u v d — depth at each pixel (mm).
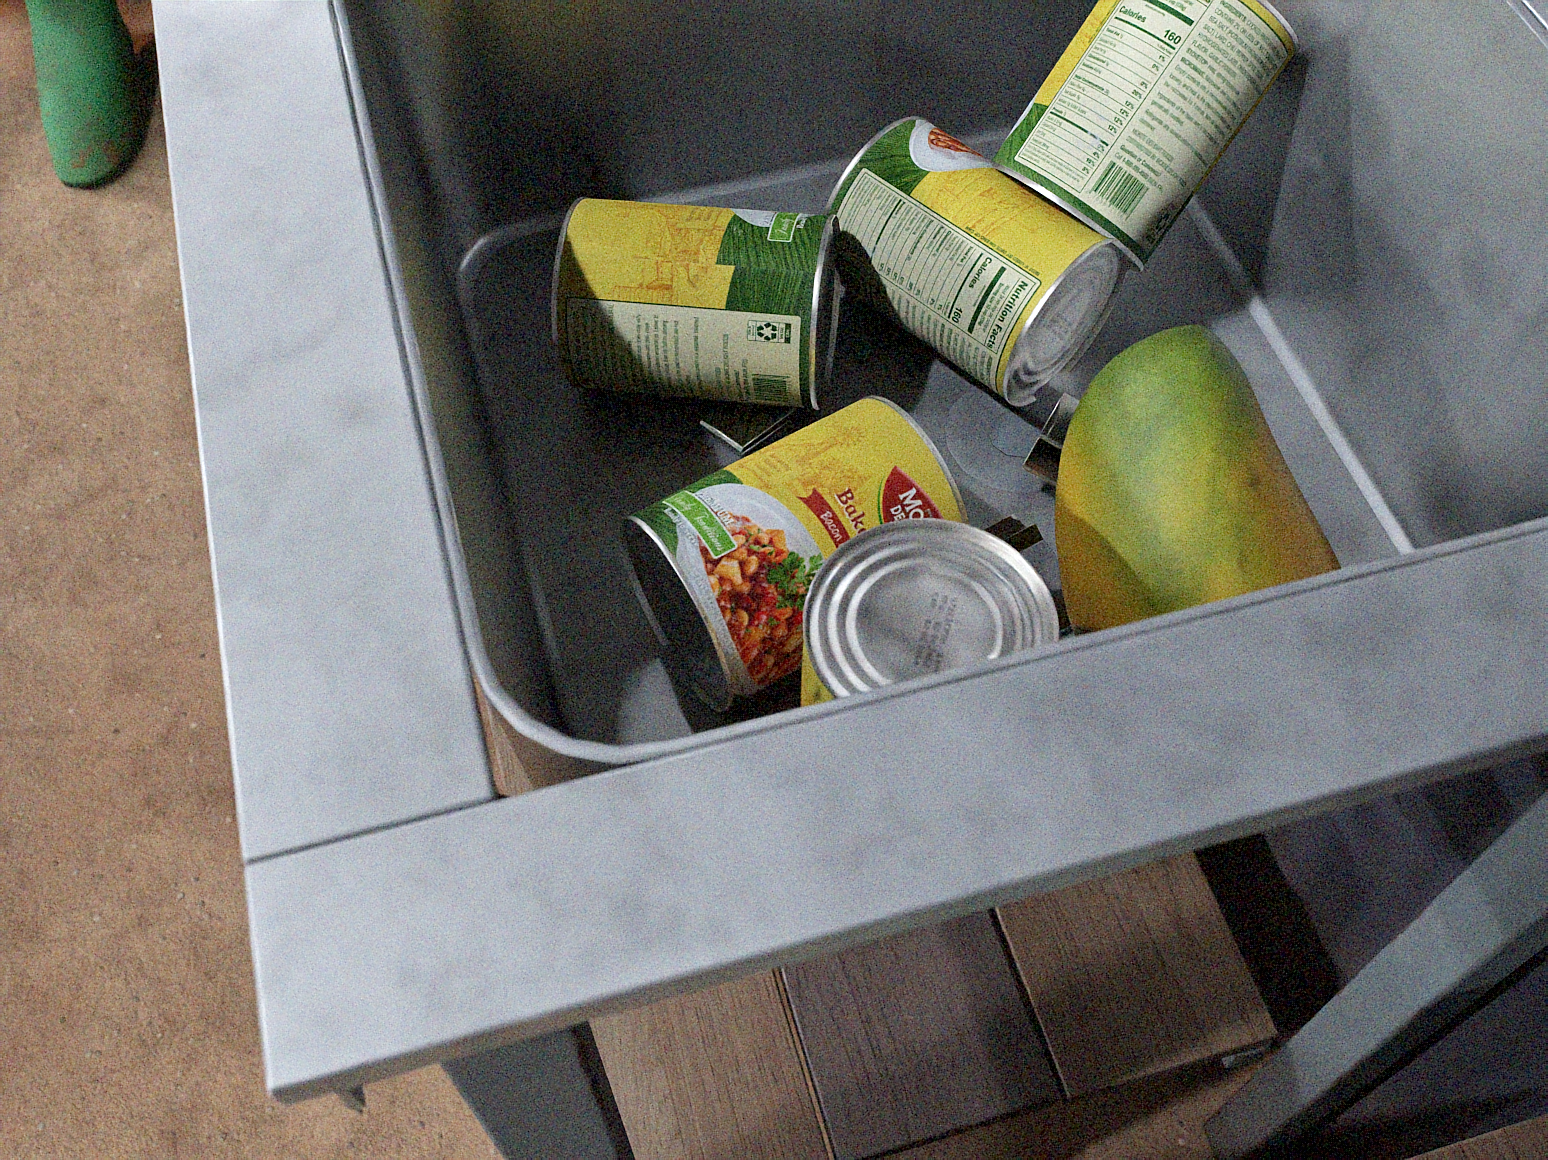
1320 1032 840
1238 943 1081
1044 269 565
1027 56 684
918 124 610
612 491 598
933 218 584
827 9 635
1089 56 577
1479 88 501
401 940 312
